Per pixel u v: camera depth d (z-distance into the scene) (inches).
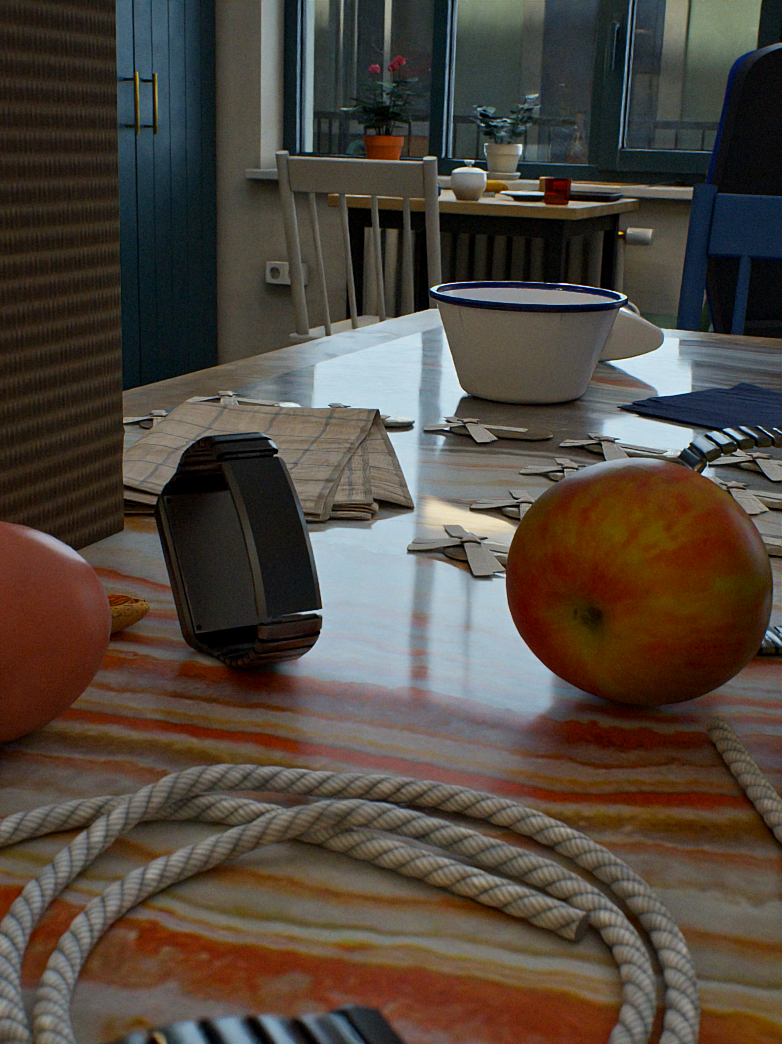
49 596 13.48
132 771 13.84
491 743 14.72
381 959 10.83
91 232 19.95
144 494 22.96
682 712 15.67
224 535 17.50
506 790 13.68
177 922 11.25
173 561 17.11
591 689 15.15
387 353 40.15
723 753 14.35
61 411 19.84
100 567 20.12
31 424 19.22
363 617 18.40
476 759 14.33
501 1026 10.06
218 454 15.99
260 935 11.10
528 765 14.24
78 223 19.60
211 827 12.78
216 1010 10.15
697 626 14.19
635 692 14.81
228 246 175.51
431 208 111.66
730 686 16.46
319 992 10.39
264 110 169.65
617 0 152.61
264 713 15.30
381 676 16.43
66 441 20.05
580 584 14.52
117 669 16.40
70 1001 10.20
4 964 10.19
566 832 12.38
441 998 10.37
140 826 12.76
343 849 12.25
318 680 16.26
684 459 17.08
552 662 15.21
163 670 16.41
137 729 14.80
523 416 31.80
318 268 119.30
